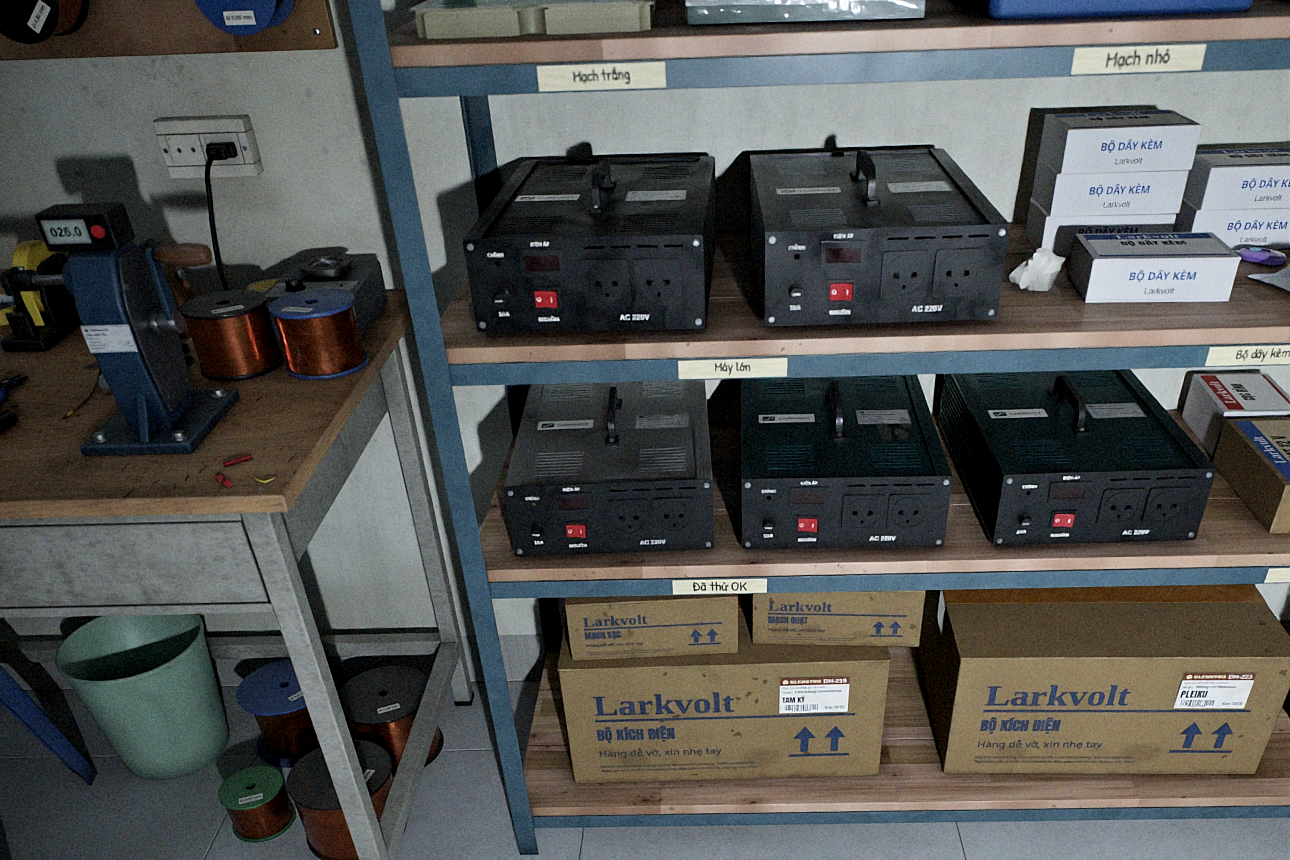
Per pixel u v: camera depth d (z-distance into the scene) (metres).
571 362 1.173
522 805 1.604
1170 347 1.156
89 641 1.809
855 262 1.125
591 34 1.010
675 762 1.627
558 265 1.132
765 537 1.341
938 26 0.980
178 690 1.743
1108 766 1.625
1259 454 1.384
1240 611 1.575
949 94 1.402
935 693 1.708
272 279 1.533
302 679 1.251
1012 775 1.639
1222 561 1.329
